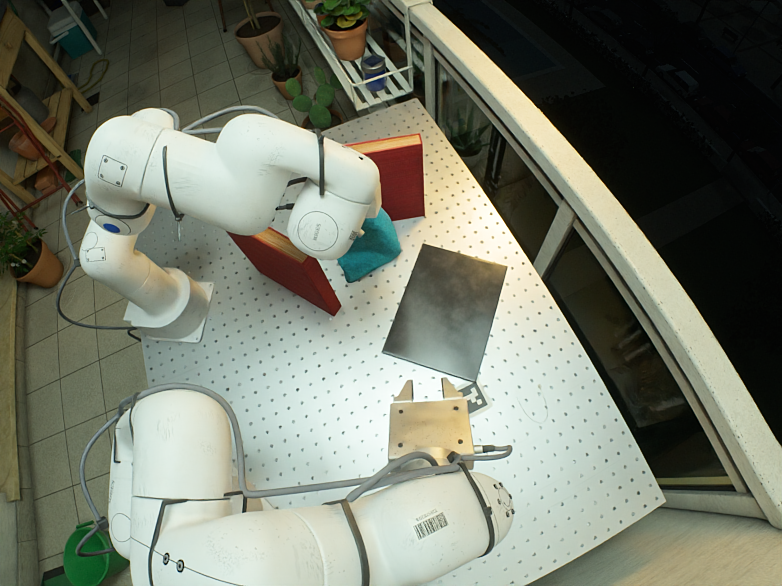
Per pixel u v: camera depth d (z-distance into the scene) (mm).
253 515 233
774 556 402
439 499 287
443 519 273
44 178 2023
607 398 644
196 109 2230
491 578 544
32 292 1794
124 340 1625
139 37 2783
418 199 775
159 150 343
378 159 660
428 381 687
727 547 472
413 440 465
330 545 239
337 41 1230
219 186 368
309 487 305
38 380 1576
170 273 738
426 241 803
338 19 1155
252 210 390
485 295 733
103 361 1591
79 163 2173
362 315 749
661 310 573
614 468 594
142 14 2986
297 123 2073
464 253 785
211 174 364
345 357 718
